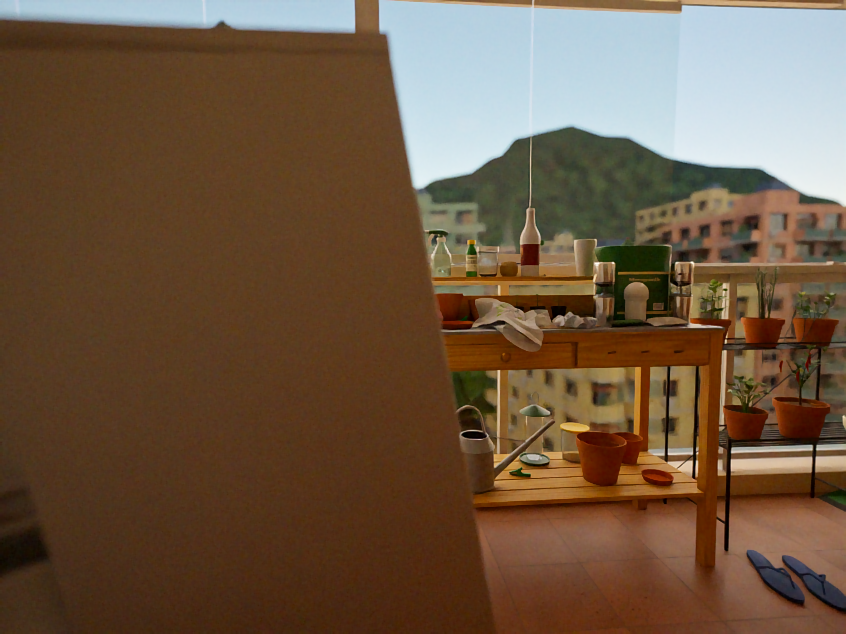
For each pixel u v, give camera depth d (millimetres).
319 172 671
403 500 763
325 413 698
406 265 738
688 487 1618
